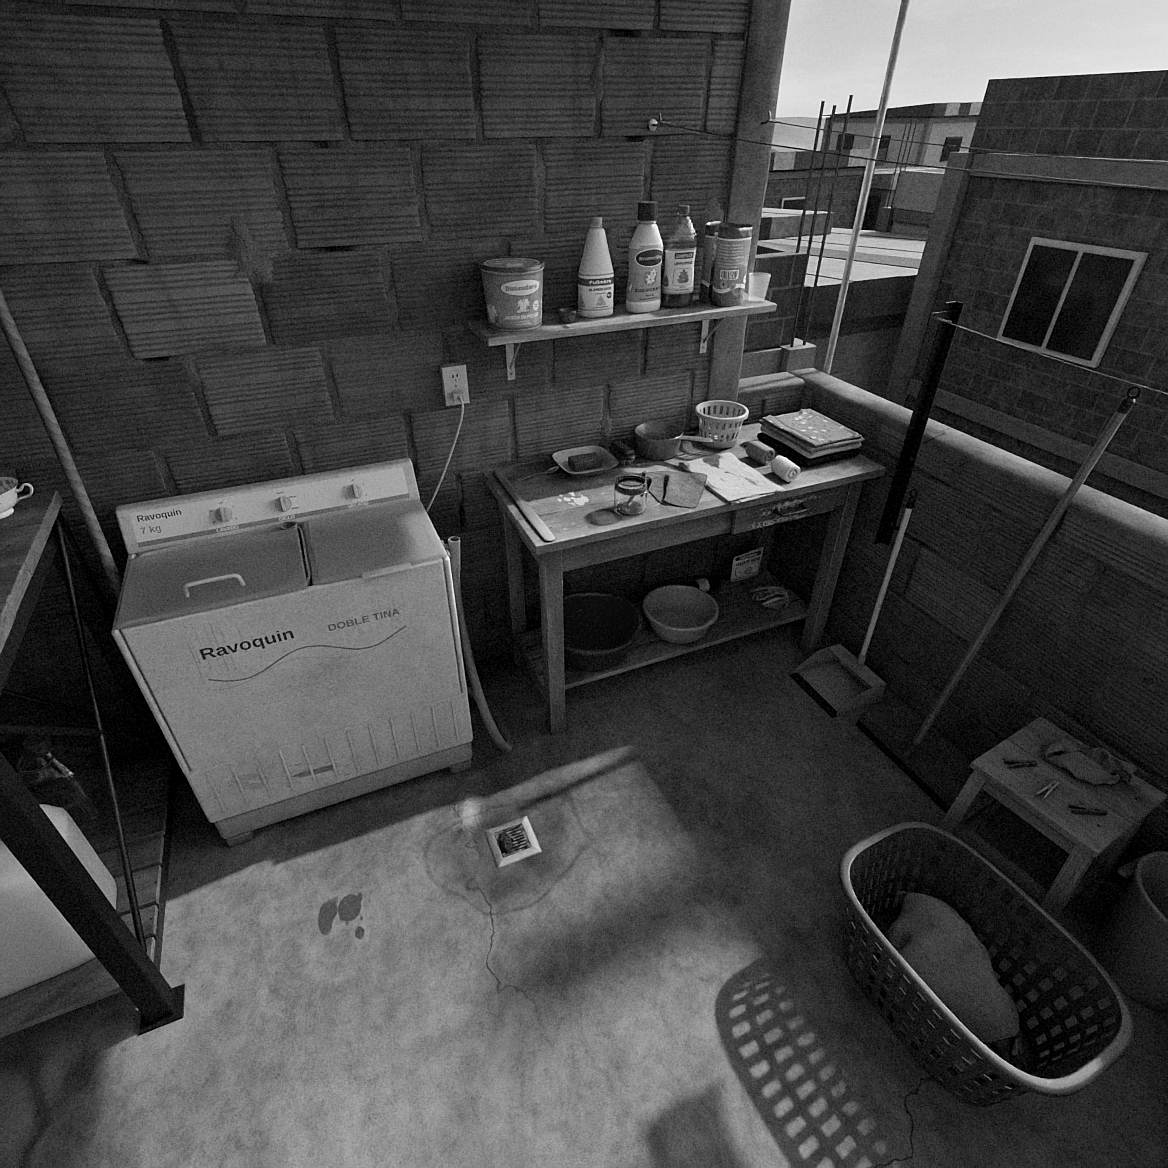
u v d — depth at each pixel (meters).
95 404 1.687
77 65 1.373
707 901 1.834
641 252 1.887
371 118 1.601
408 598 1.748
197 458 1.844
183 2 1.383
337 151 1.607
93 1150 1.411
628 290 1.960
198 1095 1.485
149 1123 1.446
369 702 1.879
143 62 1.405
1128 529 1.633
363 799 2.109
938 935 1.541
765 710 2.413
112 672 1.891
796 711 2.409
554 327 1.859
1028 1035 1.560
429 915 1.806
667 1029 1.582
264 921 1.796
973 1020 1.458
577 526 1.902
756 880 1.883
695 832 2.008
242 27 1.436
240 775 1.837
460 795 2.119
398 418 2.000
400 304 1.839
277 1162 1.391
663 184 1.946
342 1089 1.491
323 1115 1.453
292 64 1.496
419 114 1.632
